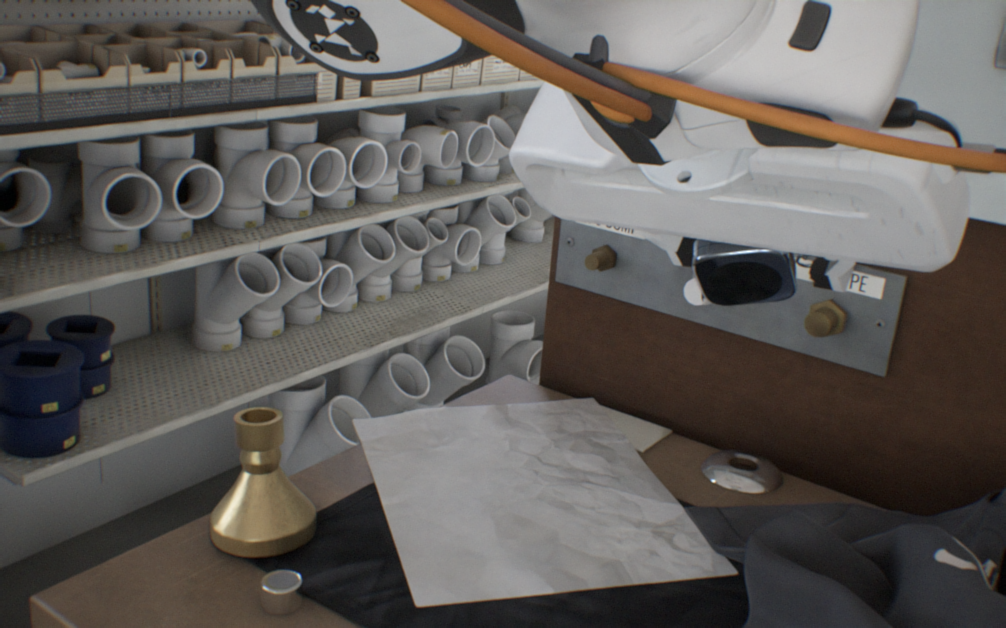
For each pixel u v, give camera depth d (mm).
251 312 2313
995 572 656
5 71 1635
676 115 379
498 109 3091
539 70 300
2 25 1812
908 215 414
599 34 357
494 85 2492
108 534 2292
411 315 2560
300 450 2381
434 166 2571
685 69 364
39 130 1615
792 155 417
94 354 1960
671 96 346
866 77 358
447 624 627
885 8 368
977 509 733
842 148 371
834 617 603
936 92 714
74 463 1786
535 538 721
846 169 406
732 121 378
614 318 936
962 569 605
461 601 648
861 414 821
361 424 882
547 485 793
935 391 783
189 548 684
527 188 521
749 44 368
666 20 350
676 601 665
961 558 613
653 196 484
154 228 1965
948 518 767
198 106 1838
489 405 923
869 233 438
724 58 366
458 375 2722
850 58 362
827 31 368
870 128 358
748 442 886
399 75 378
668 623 643
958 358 767
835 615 602
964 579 600
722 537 733
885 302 784
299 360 2255
